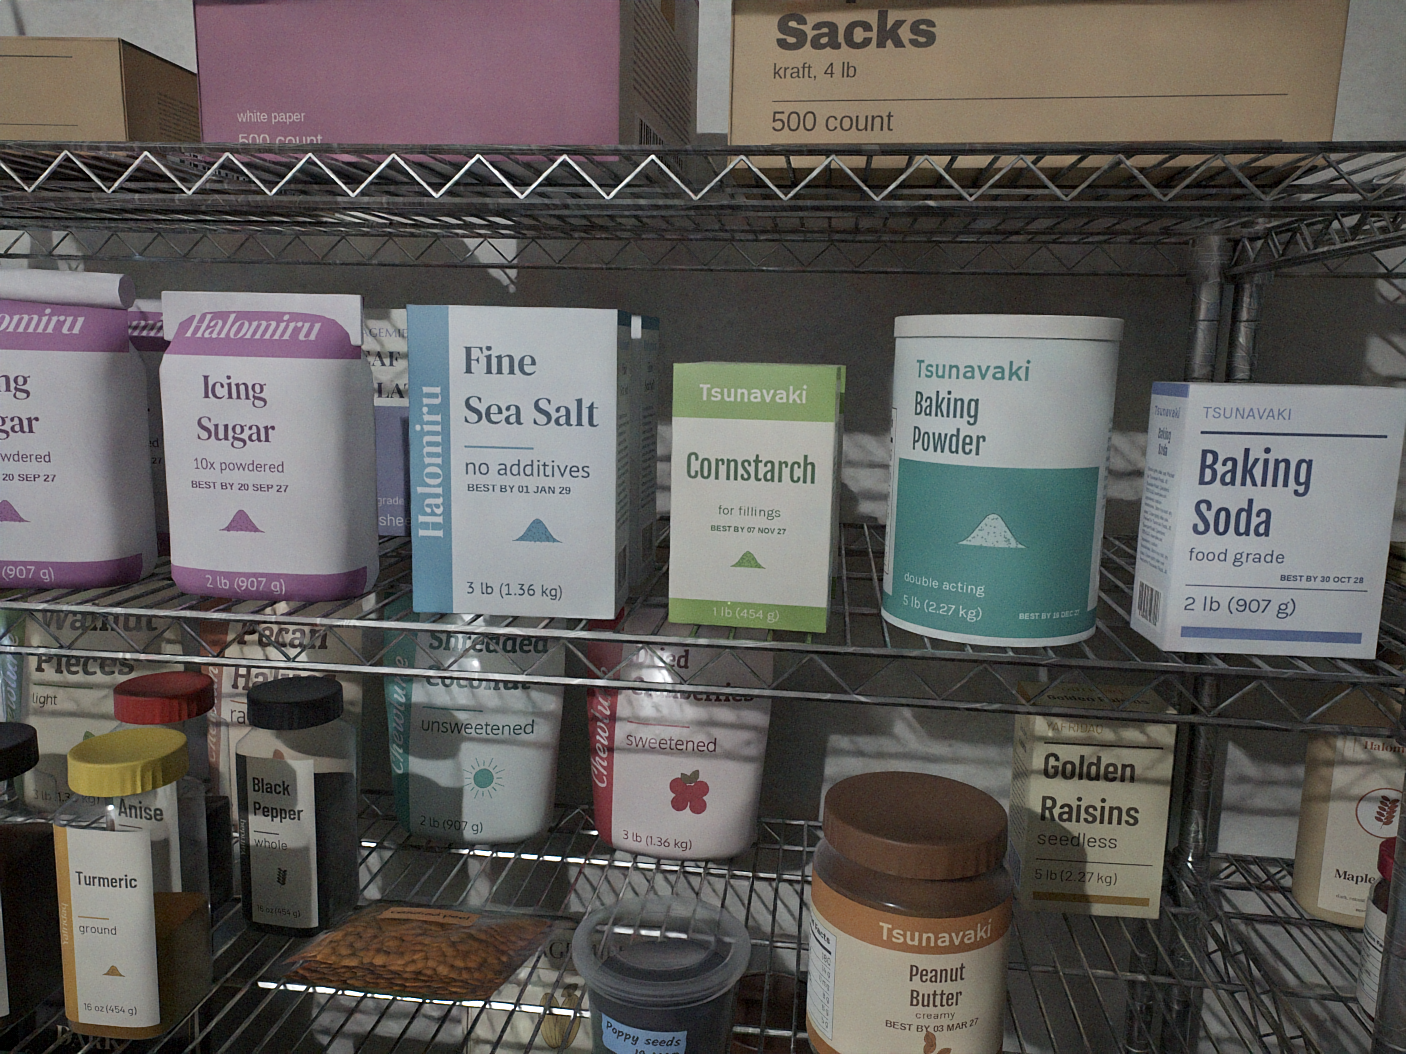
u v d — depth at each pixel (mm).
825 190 674
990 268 1057
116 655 661
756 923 1196
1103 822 917
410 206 596
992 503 602
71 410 679
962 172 644
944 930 665
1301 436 588
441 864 1232
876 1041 684
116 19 1123
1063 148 549
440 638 1036
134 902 721
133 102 671
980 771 1138
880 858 674
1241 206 544
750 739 1001
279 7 654
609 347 625
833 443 614
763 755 1013
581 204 584
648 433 754
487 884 1229
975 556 609
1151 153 546
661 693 1007
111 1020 736
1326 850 923
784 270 1016
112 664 1068
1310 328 1030
